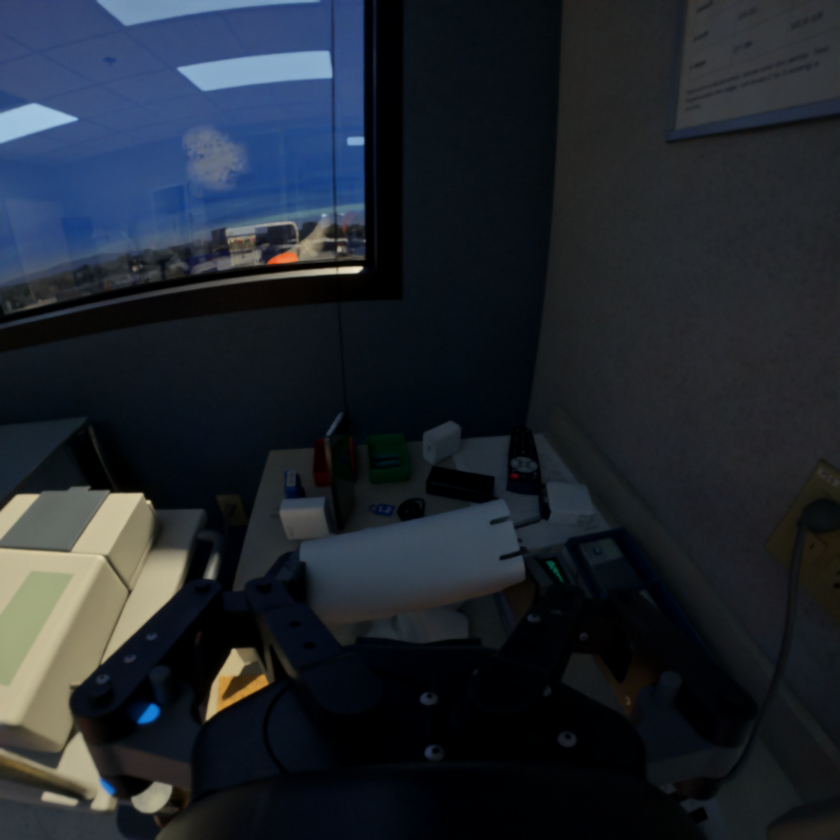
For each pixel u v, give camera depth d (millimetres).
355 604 116
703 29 235
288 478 536
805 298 227
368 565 121
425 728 54
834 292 199
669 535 429
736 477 327
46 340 638
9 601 249
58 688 215
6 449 555
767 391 282
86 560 312
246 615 95
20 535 328
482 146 594
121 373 722
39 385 690
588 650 95
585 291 612
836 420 211
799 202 211
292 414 845
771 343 271
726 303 320
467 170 618
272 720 53
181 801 151
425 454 686
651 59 317
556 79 524
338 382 820
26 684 190
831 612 202
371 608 116
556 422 737
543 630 76
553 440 751
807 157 192
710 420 365
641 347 484
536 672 58
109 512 387
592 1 373
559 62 505
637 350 494
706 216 320
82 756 201
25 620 236
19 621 234
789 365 254
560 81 523
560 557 444
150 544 425
